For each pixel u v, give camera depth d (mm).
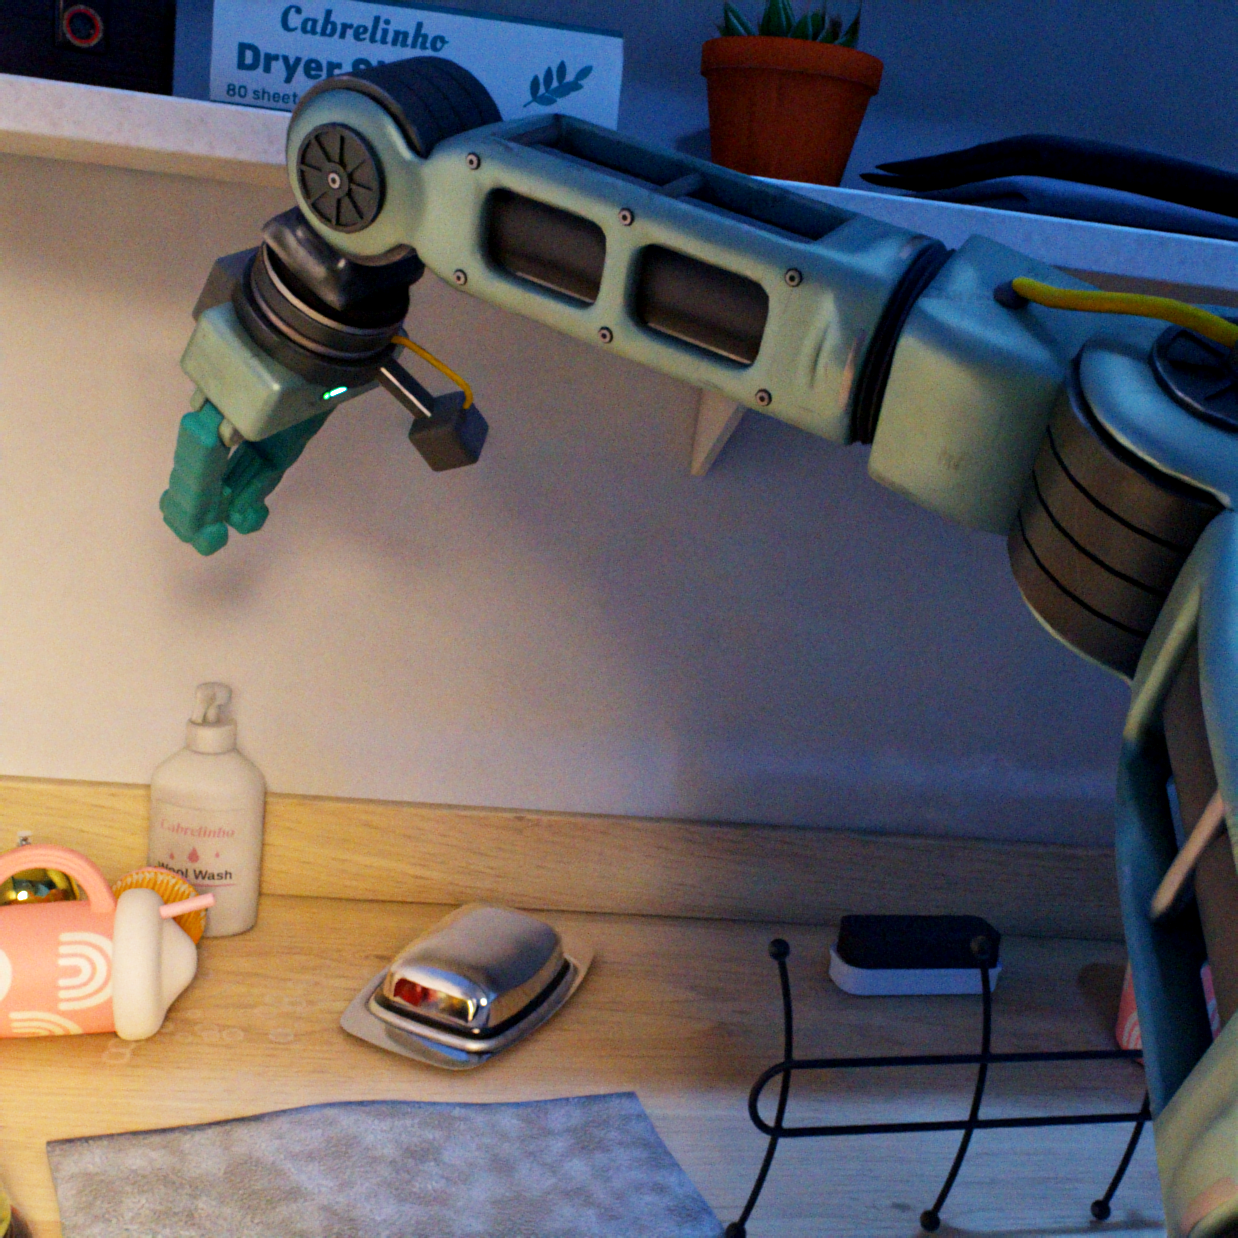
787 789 1015
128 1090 733
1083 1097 839
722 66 781
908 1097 816
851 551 976
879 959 926
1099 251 640
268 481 666
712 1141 751
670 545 959
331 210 514
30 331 874
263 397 561
